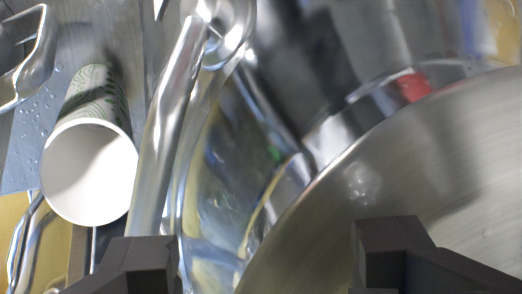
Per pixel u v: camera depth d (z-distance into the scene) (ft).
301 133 0.656
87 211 1.504
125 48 1.674
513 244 0.494
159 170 0.547
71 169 1.571
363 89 0.640
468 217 0.473
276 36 0.695
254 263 0.520
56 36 1.324
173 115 0.544
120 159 1.620
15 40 1.456
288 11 0.699
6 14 1.505
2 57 1.358
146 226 0.571
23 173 1.773
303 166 0.631
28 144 1.735
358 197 0.484
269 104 0.681
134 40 1.669
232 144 0.705
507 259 0.499
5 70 1.350
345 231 0.485
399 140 0.481
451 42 0.659
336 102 0.646
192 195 0.762
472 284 0.314
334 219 0.488
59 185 1.491
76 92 1.516
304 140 0.650
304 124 0.656
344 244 0.485
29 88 1.166
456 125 0.478
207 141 0.734
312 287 0.494
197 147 0.749
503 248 0.494
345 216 0.486
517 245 0.496
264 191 0.674
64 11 1.589
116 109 1.481
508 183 0.471
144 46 1.128
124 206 1.489
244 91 0.701
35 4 1.563
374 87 0.636
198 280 0.804
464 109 0.480
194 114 0.746
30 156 1.753
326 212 0.491
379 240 0.374
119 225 2.894
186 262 0.821
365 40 0.659
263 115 0.683
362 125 0.604
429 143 0.477
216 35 0.707
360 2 0.675
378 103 0.616
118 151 1.650
